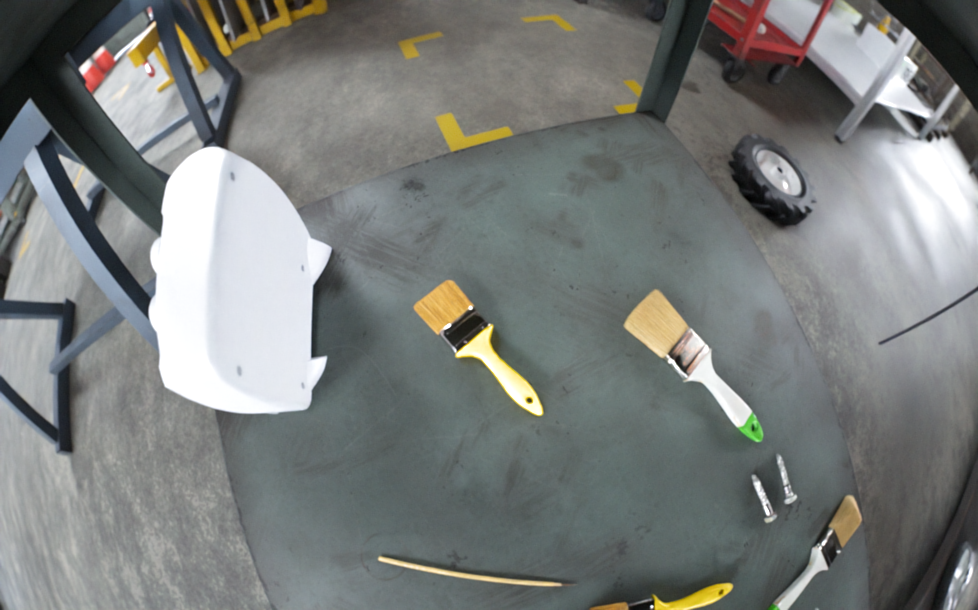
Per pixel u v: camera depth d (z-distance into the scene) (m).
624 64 0.888
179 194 0.229
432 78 0.850
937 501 0.368
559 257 0.429
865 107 0.642
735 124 0.806
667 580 0.292
